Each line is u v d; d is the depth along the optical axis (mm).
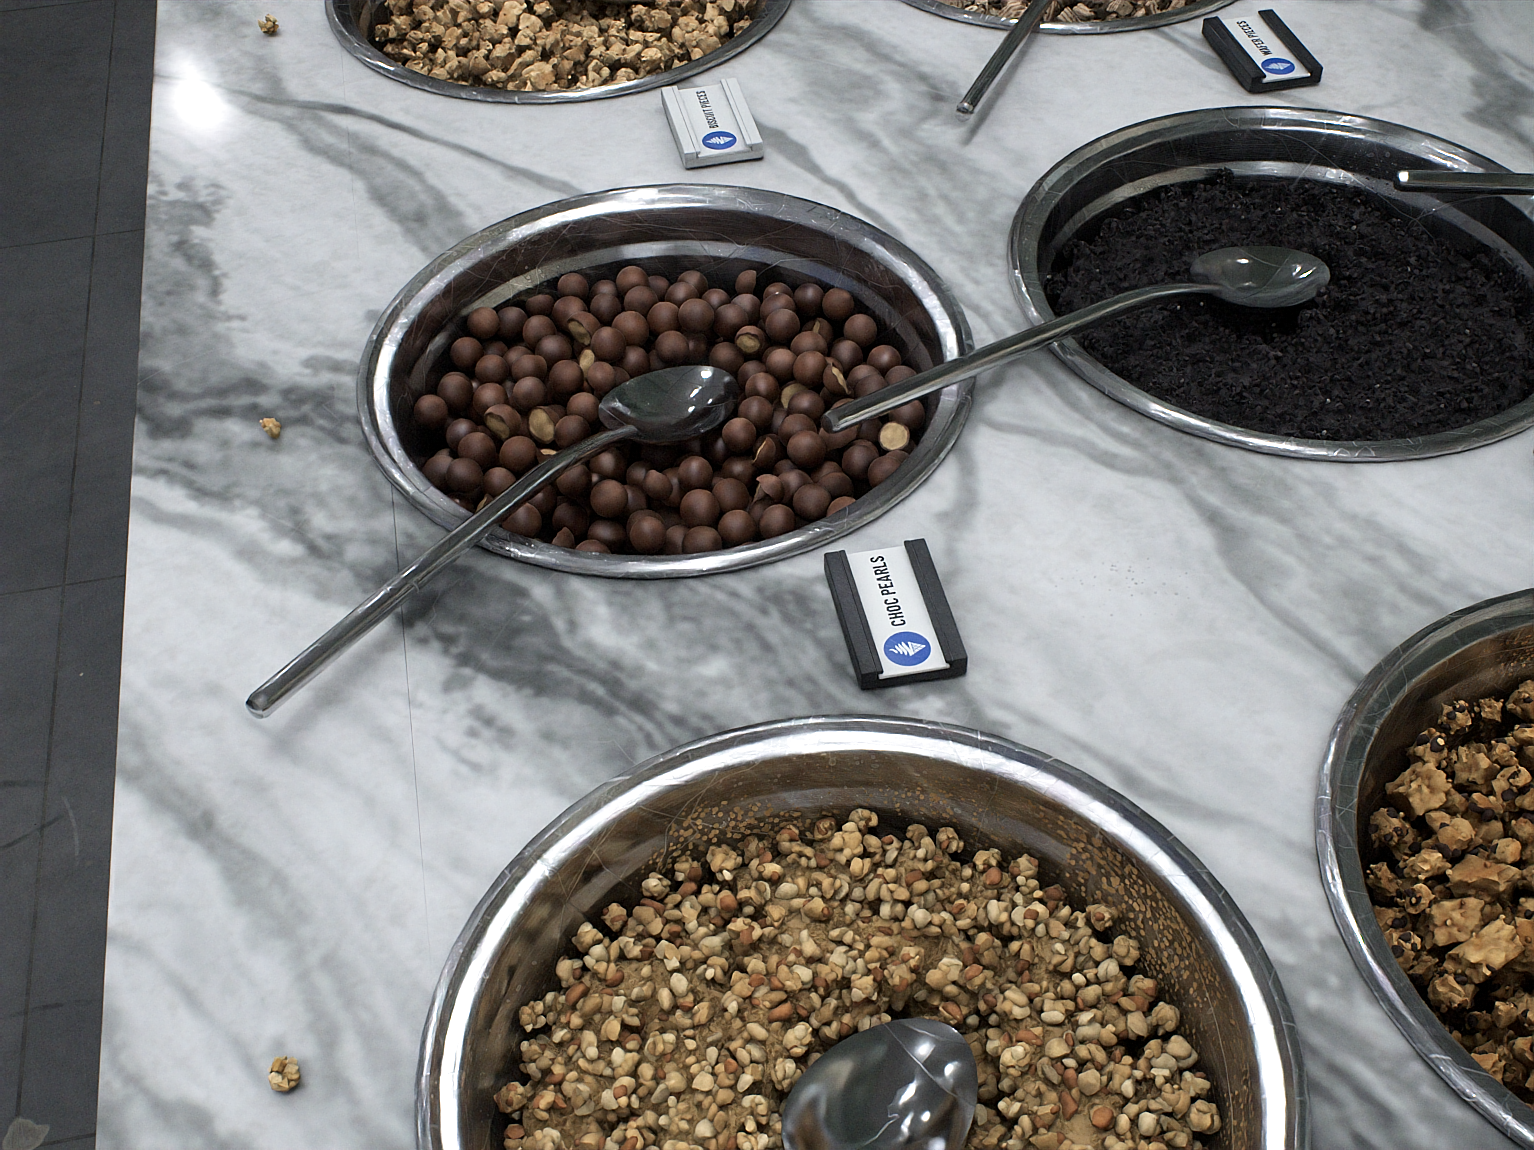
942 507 479
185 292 554
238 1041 372
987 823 425
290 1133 358
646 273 592
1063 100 620
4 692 1668
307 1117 360
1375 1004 372
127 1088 366
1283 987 376
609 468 529
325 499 487
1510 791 420
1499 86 619
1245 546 466
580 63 679
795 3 672
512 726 430
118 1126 360
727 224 582
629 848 418
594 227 580
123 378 1987
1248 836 403
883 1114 383
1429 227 598
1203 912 388
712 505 503
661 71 680
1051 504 479
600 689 437
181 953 388
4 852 1540
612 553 516
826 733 425
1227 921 385
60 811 1570
